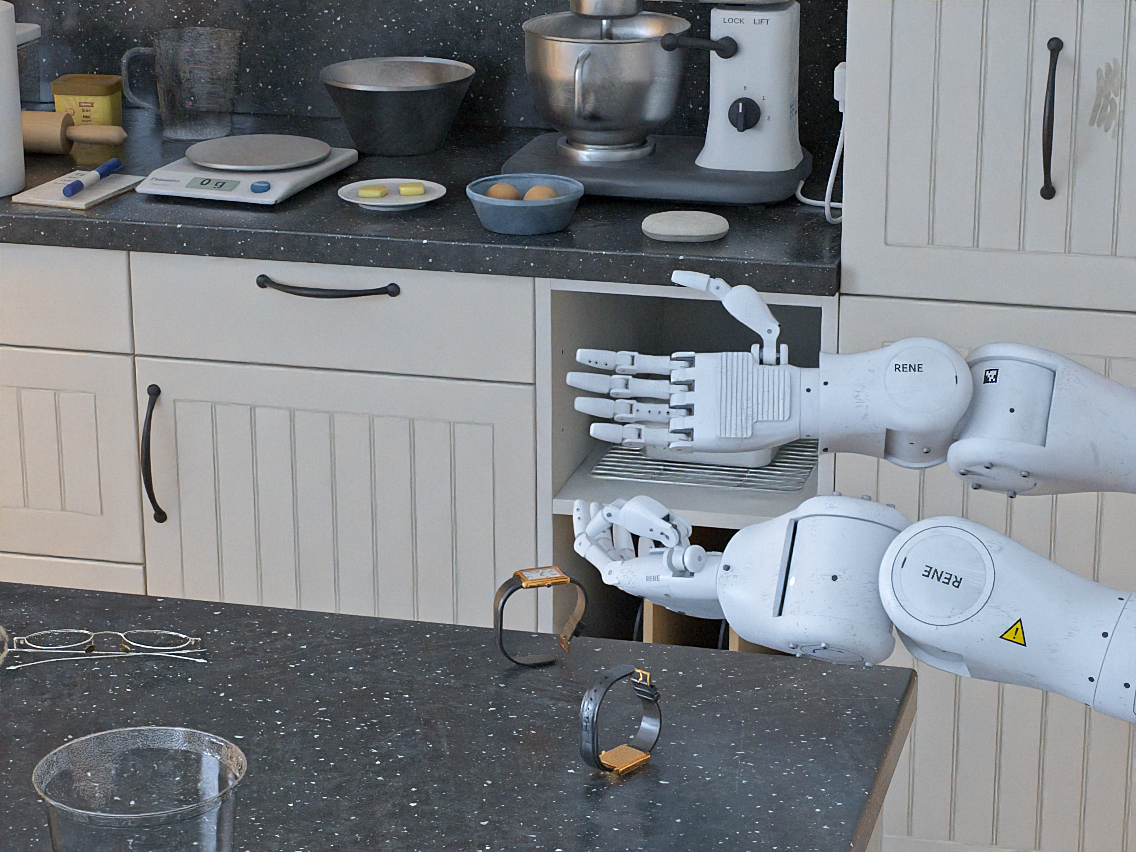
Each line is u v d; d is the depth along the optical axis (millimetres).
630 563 1979
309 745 1977
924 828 3388
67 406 3507
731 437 2195
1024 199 3132
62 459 3533
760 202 3405
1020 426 2161
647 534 1947
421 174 3611
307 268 3371
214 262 3399
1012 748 3329
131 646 2147
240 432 3458
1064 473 2159
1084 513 3222
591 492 3405
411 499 3429
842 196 3491
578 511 2042
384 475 3427
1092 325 3155
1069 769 3319
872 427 2174
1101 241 3125
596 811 1877
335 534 3468
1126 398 2170
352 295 3333
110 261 3433
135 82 3992
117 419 3495
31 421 3526
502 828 1854
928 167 3148
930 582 1819
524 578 2085
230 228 3360
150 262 3421
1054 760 3320
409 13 3861
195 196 3470
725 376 2212
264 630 2176
